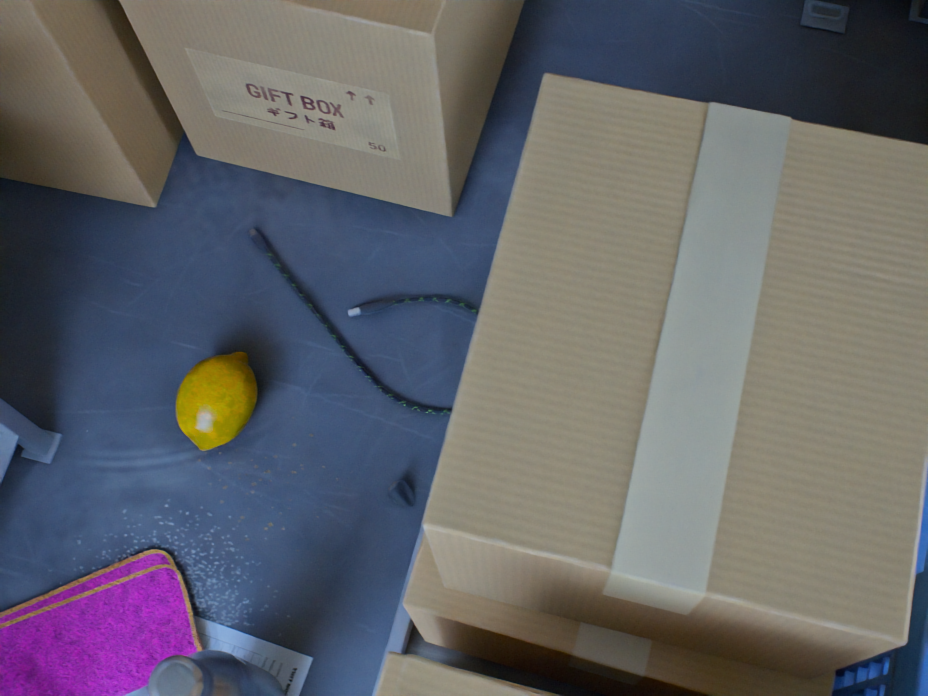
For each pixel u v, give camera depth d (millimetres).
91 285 1260
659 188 706
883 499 632
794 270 683
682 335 670
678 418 653
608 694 997
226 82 1134
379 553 1140
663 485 639
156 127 1246
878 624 608
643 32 1346
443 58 1021
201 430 1134
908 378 656
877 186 700
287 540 1149
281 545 1148
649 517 633
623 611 731
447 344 1217
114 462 1186
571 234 698
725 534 629
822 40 1331
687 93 1313
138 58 1170
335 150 1202
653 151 716
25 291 1260
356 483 1167
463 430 656
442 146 1129
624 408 657
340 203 1282
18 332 1243
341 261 1257
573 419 656
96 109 1105
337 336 1221
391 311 1233
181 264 1264
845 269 682
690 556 625
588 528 633
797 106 1301
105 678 1093
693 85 1317
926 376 656
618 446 649
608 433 652
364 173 1231
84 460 1188
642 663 808
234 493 1169
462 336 1219
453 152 1175
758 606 615
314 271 1254
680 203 702
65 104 1106
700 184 705
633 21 1352
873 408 650
